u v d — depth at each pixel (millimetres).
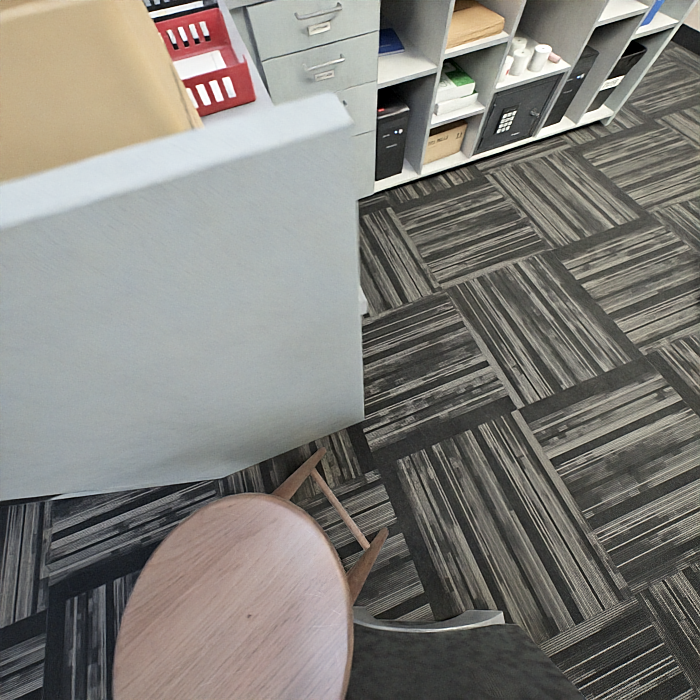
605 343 1285
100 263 157
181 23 624
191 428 463
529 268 1472
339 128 141
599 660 875
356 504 1084
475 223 1618
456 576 978
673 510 1018
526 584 959
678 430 1122
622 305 1356
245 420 539
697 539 981
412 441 1164
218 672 387
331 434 1194
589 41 1586
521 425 1164
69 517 1125
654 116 1905
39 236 134
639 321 1318
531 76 1430
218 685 381
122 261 161
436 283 1469
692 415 1142
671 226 1528
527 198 1672
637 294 1375
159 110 201
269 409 533
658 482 1055
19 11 147
